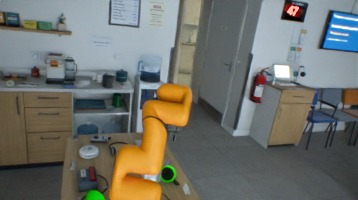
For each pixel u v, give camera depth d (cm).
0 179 244.1
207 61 481.2
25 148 251.3
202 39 500.7
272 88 360.0
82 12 270.1
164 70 324.1
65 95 246.7
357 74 448.7
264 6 340.6
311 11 369.1
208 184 277.4
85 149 151.6
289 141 382.4
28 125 244.7
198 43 517.5
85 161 146.5
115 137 177.6
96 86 260.7
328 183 308.5
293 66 393.3
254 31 352.4
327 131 471.1
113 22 283.5
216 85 449.6
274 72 371.7
